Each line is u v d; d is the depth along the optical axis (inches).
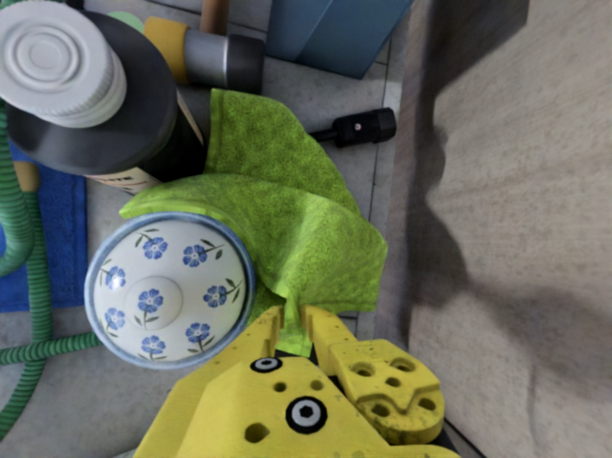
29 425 8.34
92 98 4.55
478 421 8.09
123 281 5.07
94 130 5.28
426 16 14.57
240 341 3.88
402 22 11.22
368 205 10.66
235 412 2.01
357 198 10.58
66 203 8.57
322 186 9.13
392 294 13.96
